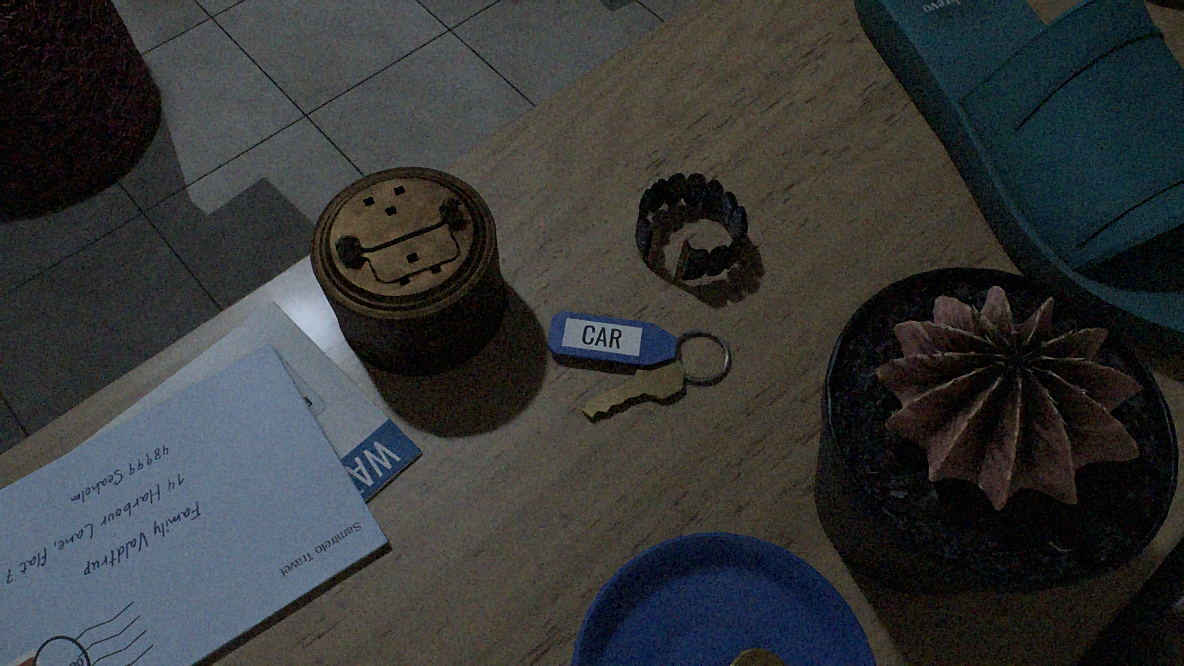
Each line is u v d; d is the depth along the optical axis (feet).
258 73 5.604
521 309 1.431
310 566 1.224
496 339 1.405
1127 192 1.321
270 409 1.332
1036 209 1.406
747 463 1.313
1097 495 0.985
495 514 1.275
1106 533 0.969
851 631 1.130
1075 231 1.360
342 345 1.398
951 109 1.530
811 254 1.483
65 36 4.476
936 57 1.564
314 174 5.242
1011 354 0.933
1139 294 1.356
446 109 5.479
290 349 1.386
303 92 5.534
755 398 1.361
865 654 1.113
